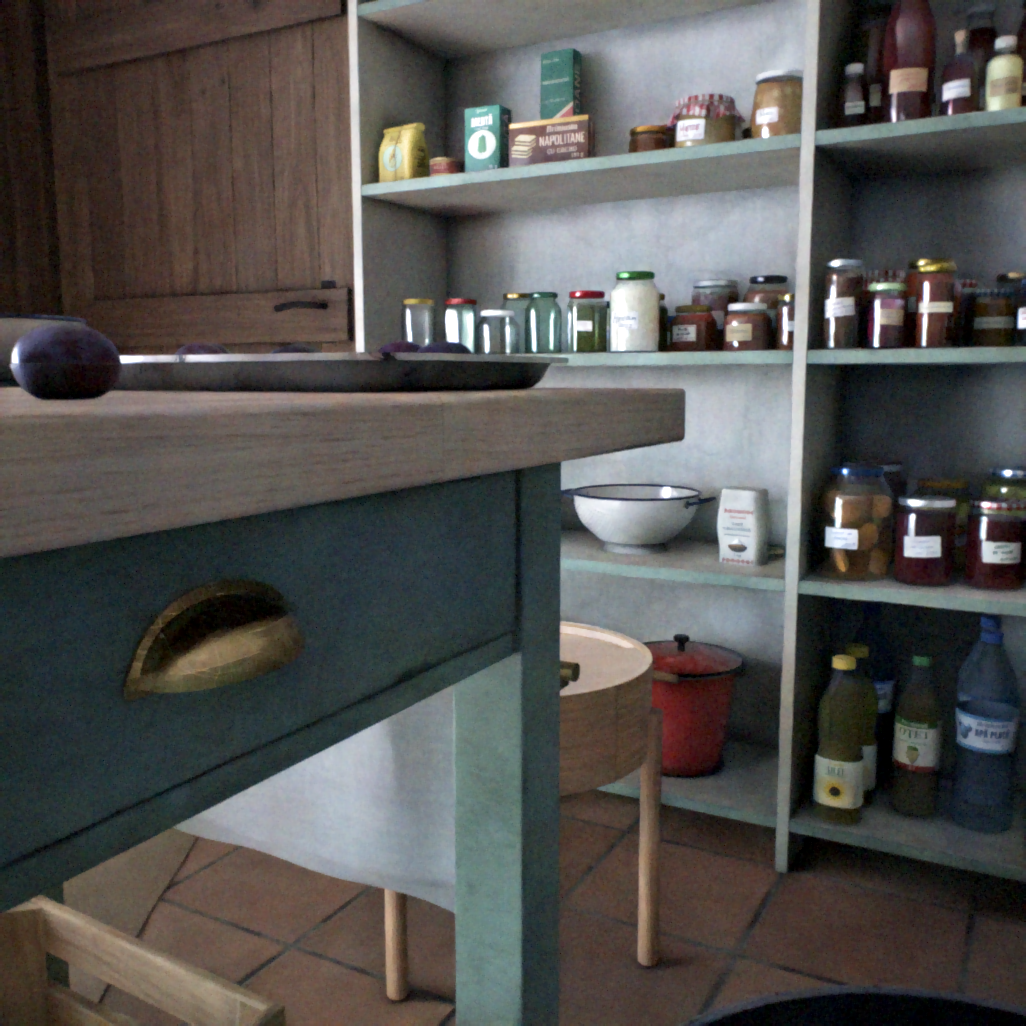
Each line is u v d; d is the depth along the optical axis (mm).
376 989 1401
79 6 2567
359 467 401
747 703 2056
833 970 1443
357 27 1941
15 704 355
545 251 2156
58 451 280
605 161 1728
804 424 1618
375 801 900
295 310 2335
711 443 2028
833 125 1665
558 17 1948
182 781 427
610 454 2142
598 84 2051
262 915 1594
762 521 1769
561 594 2238
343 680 521
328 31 2219
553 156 1816
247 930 1551
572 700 1276
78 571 374
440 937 1530
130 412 302
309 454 374
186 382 617
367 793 905
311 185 2291
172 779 422
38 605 360
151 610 406
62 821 375
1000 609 1508
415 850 889
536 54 2115
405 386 566
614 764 1327
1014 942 1514
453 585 611
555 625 732
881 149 1589
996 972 1437
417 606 577
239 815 996
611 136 2055
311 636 496
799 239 1584
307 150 2285
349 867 965
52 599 365
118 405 321
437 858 884
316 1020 1334
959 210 1759
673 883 1691
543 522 704
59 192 2685
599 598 2196
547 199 2032
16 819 358
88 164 2620
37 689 362
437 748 876
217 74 2381
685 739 1863
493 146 1854
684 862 1764
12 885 363
